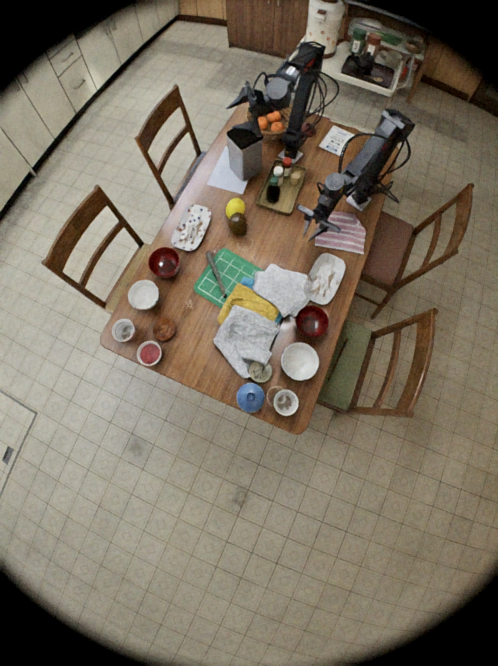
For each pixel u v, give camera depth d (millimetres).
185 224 1228
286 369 1054
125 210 2118
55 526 1570
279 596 1487
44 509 1594
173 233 1225
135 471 1662
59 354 1840
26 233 2080
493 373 1803
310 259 1193
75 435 1711
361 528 1580
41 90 1867
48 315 1909
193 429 1725
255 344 1050
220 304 1140
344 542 1561
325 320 1076
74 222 1149
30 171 2160
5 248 2049
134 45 2459
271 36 2379
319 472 1663
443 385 1787
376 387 1786
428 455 1679
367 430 1721
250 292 1093
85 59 2069
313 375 1072
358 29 1417
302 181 1271
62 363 1825
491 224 2101
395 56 1485
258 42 2475
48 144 2176
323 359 1087
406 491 1628
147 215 2104
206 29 2749
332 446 1699
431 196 2157
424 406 1755
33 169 2208
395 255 1512
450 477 1643
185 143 2283
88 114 2403
